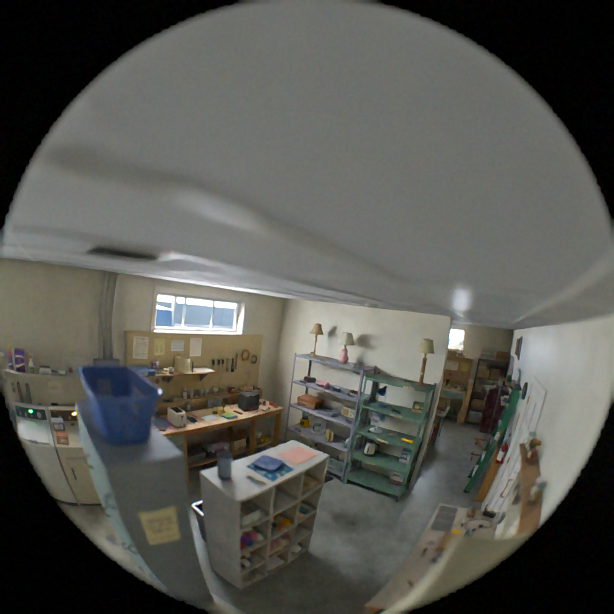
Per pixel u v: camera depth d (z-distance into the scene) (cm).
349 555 217.8
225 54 10.2
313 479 220.3
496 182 20.0
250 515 154.1
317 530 264.2
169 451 111.4
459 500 312.4
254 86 13.8
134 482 89.7
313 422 477.6
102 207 39.4
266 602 129.9
